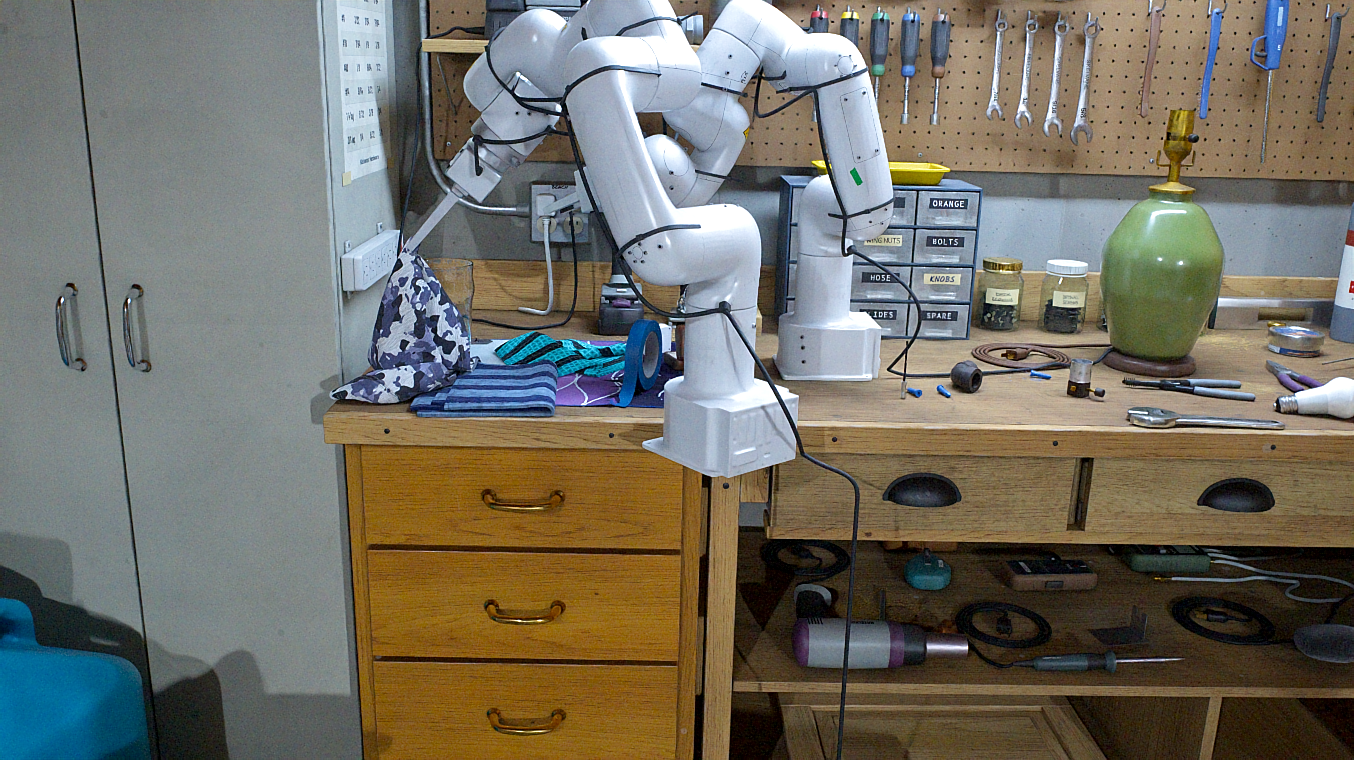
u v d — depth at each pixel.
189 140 1.521
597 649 1.525
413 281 1.456
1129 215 1.659
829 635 1.574
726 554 1.498
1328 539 1.503
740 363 1.234
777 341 1.817
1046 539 1.498
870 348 1.597
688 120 1.446
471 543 1.481
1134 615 1.719
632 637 1.521
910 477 1.459
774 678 1.573
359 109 1.681
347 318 1.642
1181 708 1.674
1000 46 1.862
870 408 1.470
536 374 1.513
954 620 1.751
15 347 1.595
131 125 1.515
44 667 1.396
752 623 1.727
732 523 1.486
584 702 1.546
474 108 1.902
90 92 1.503
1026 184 1.973
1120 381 1.629
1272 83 1.866
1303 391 1.488
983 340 1.859
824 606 1.750
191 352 1.601
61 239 1.555
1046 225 1.993
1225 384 1.606
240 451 1.641
